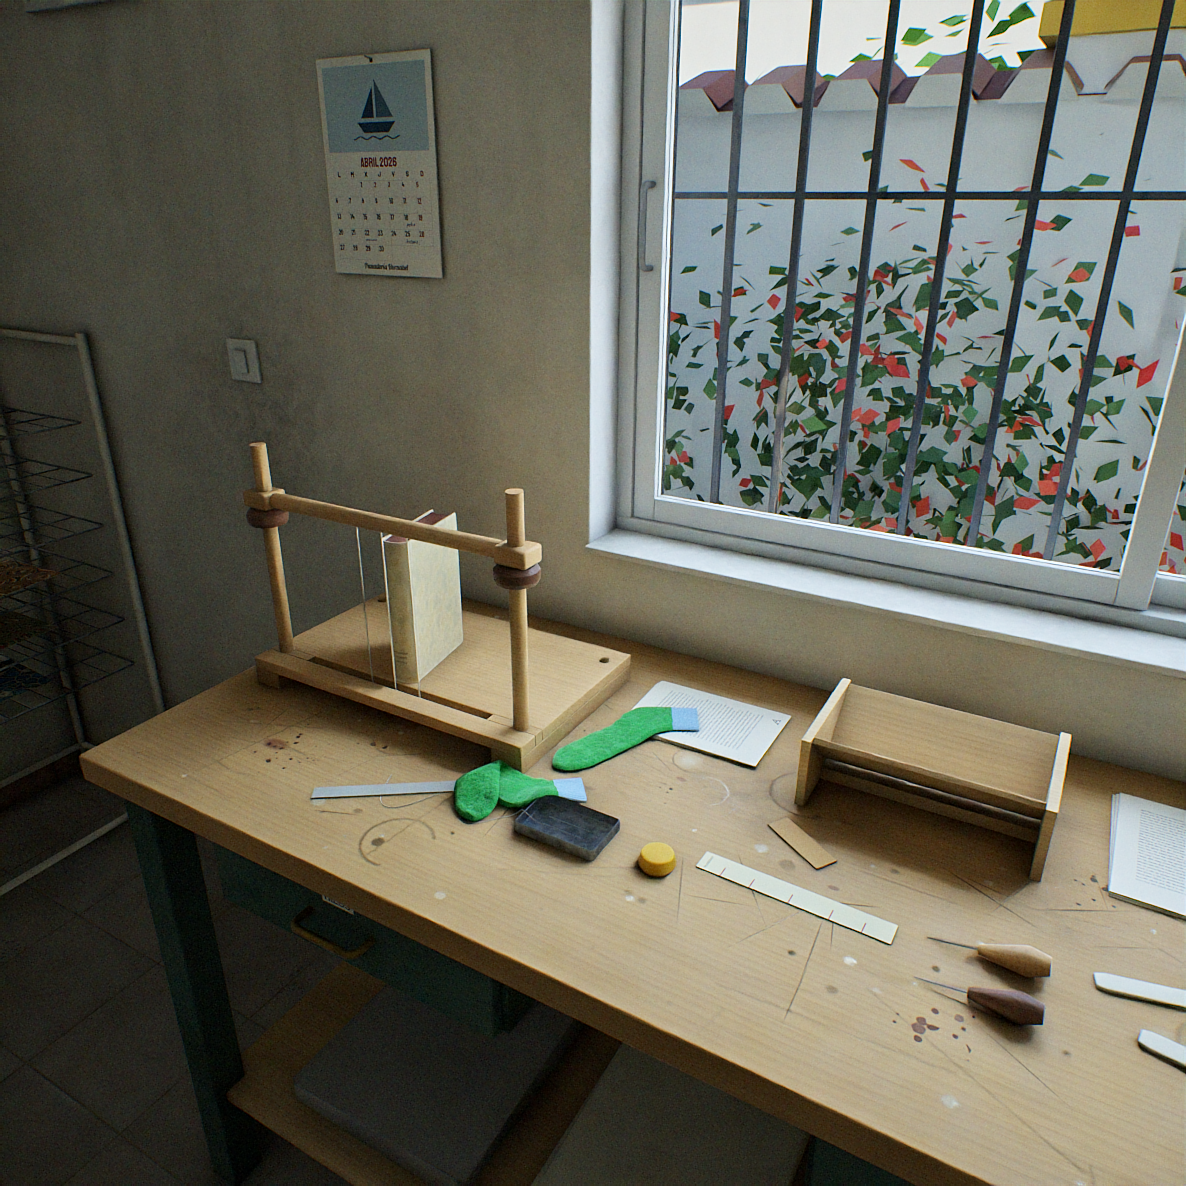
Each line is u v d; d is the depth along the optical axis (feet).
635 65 4.329
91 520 7.248
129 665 7.603
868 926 3.098
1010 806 3.442
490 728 3.985
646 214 4.477
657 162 4.454
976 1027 2.727
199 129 5.468
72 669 8.603
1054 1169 2.327
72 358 6.909
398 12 4.536
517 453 5.099
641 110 4.403
